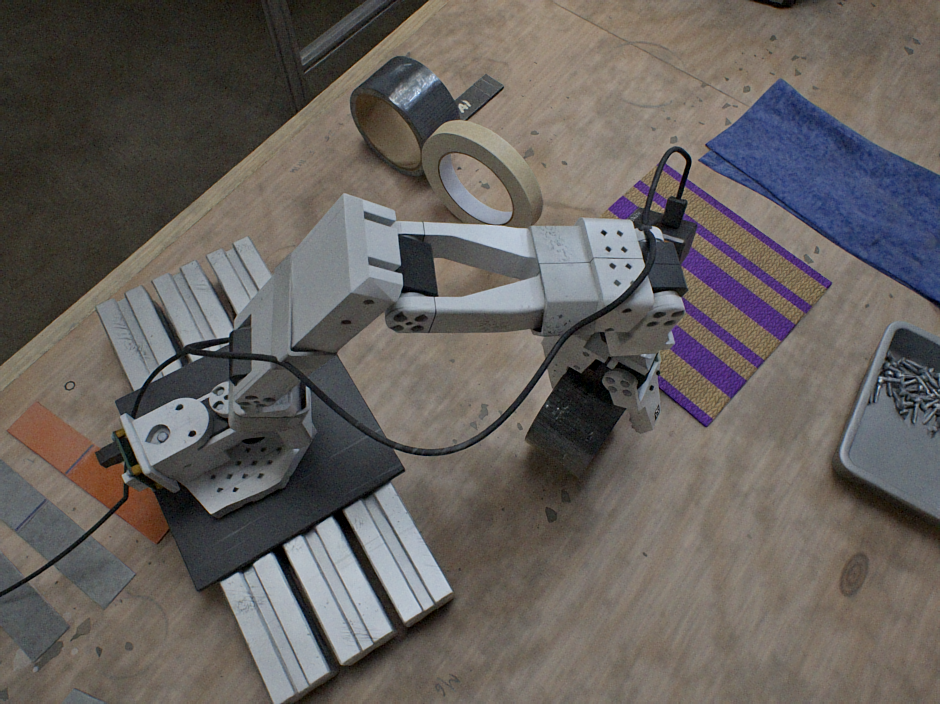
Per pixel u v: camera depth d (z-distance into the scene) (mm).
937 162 691
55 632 485
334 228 312
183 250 623
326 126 689
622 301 330
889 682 488
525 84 721
